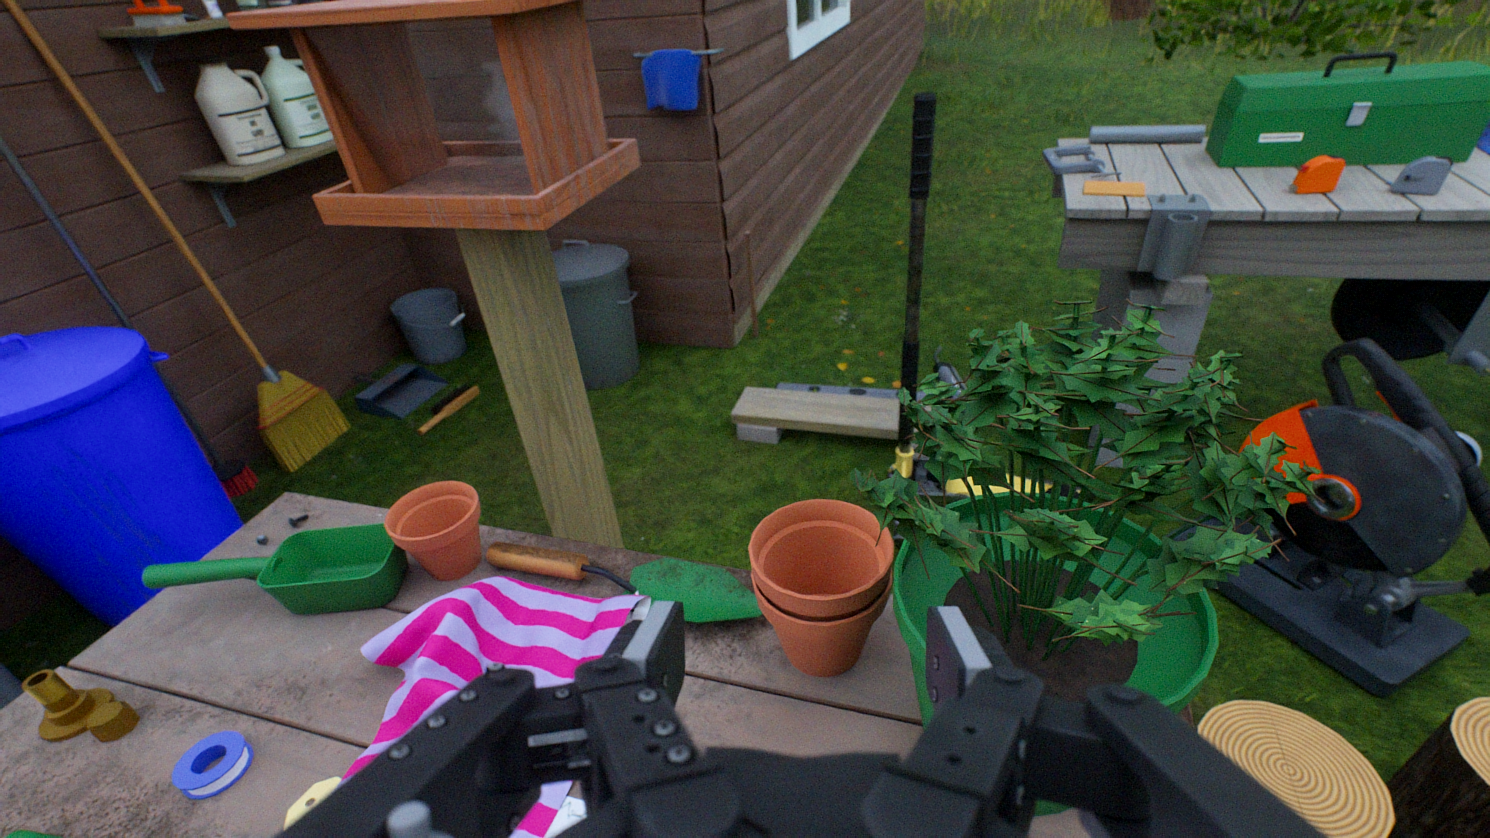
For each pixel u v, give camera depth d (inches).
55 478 65.45
